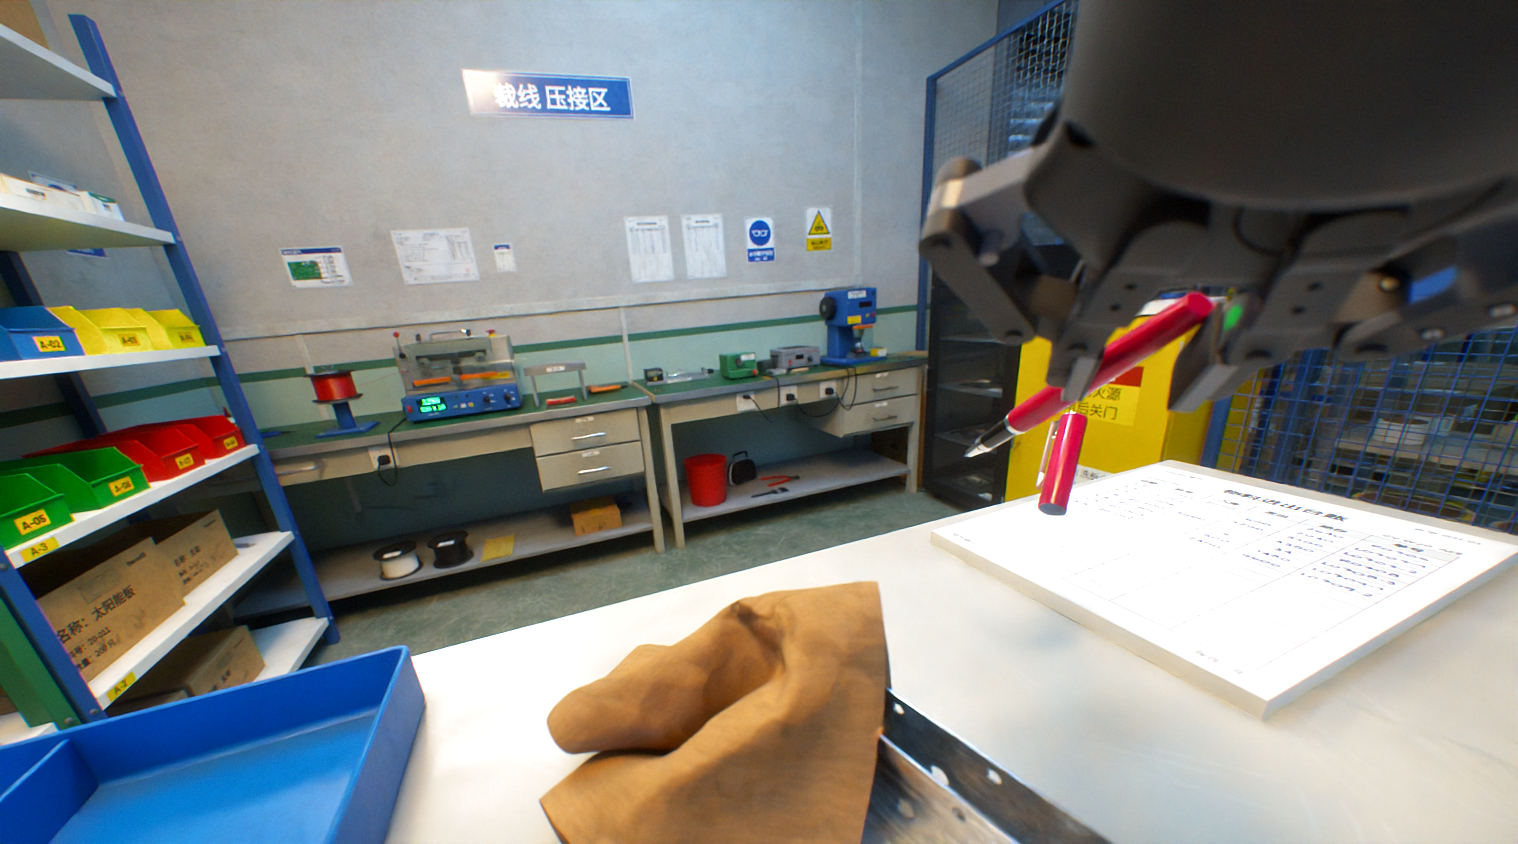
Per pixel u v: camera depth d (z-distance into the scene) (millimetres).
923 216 2924
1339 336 125
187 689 1293
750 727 176
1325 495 444
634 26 2217
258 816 227
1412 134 59
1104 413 1733
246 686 260
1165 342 170
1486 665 254
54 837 226
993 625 315
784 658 192
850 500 2758
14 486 960
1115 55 75
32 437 1346
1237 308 140
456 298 2280
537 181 2258
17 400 1327
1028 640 299
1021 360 1998
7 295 1353
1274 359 136
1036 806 161
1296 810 195
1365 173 65
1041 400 220
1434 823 187
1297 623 277
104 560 1207
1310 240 94
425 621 1973
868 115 2676
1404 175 64
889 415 2527
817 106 2575
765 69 2444
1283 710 239
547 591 2111
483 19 2039
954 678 276
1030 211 3154
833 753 183
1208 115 68
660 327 2622
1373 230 88
